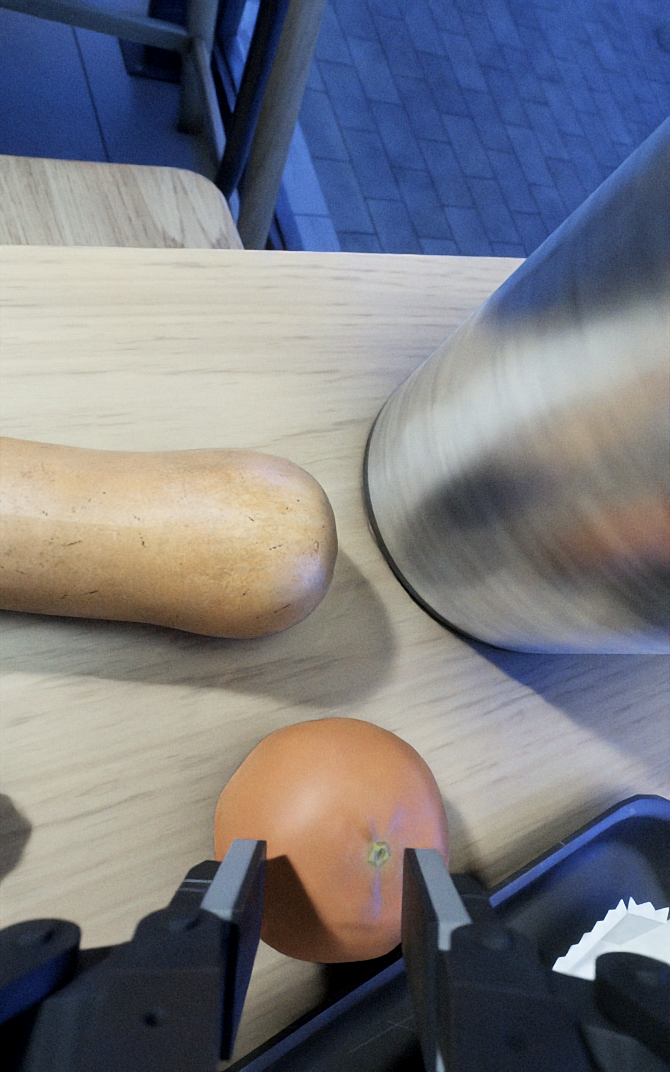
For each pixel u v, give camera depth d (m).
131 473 0.151
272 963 0.176
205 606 0.153
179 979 0.068
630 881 0.224
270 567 0.150
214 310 0.229
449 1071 0.084
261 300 0.239
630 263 0.114
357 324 0.253
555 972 0.090
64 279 0.210
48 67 1.099
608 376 0.120
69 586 0.144
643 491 0.121
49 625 0.178
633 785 0.242
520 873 0.192
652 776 0.247
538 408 0.138
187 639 0.192
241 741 0.190
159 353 0.216
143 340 0.215
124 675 0.182
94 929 0.162
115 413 0.204
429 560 0.199
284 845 0.141
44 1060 0.077
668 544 0.124
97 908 0.163
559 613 0.170
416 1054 0.180
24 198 0.520
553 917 0.209
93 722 0.176
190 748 0.184
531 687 0.236
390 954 0.189
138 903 0.167
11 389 0.193
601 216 0.128
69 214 0.532
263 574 0.150
